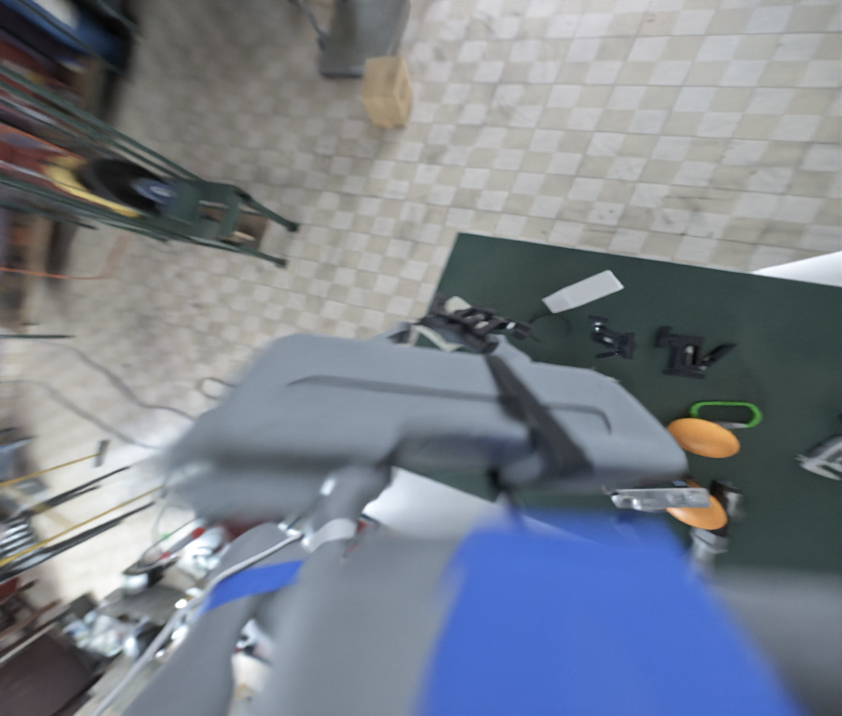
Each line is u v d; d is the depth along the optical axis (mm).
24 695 1715
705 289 401
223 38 1574
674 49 1057
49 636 1993
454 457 85
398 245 1350
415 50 1304
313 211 1461
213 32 1590
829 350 369
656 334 417
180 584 1770
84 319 1929
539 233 1192
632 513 431
